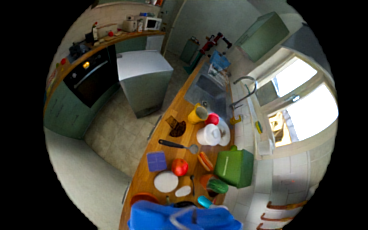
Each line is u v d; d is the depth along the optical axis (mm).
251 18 664
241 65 959
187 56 2198
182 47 2175
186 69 2218
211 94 910
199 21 1286
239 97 742
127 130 888
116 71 792
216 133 336
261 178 209
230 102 764
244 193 223
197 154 356
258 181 212
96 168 293
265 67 554
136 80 460
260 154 327
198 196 247
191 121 392
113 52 500
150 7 472
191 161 326
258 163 280
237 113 671
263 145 323
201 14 1074
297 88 217
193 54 2174
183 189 241
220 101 828
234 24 1057
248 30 552
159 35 971
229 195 282
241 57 1055
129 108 1020
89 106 454
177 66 2096
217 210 72
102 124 690
